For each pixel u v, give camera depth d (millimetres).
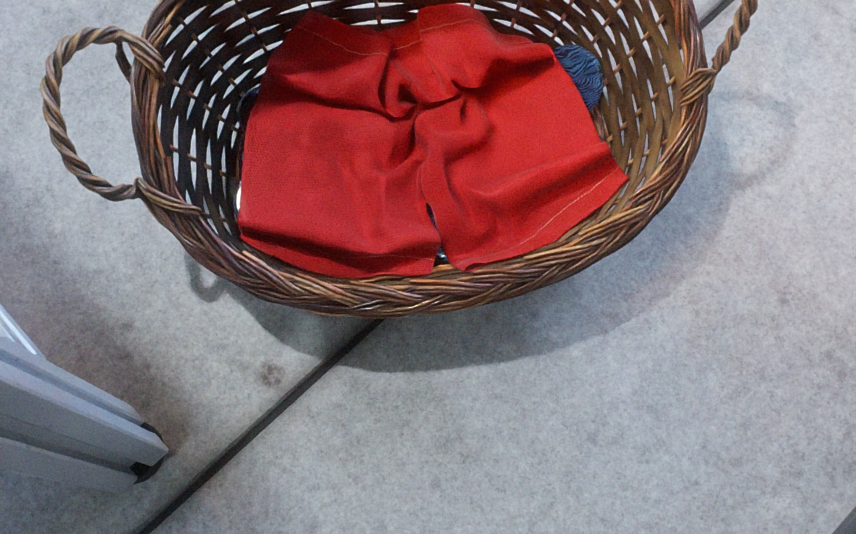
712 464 694
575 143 717
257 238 695
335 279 698
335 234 685
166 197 615
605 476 691
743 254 742
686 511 684
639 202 644
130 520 681
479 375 713
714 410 706
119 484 645
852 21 804
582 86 739
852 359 718
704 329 724
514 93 748
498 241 725
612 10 696
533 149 718
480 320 725
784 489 689
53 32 797
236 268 626
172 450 695
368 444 697
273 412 709
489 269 638
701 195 756
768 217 751
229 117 721
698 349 719
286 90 733
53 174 759
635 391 710
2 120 773
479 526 680
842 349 720
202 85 682
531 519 682
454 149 709
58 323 723
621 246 651
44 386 468
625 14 693
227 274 631
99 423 531
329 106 725
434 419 703
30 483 688
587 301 730
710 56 793
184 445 696
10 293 730
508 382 711
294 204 694
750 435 700
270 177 695
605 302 730
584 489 688
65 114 775
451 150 708
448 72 711
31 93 780
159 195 616
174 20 631
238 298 730
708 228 748
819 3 809
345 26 718
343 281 695
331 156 719
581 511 684
